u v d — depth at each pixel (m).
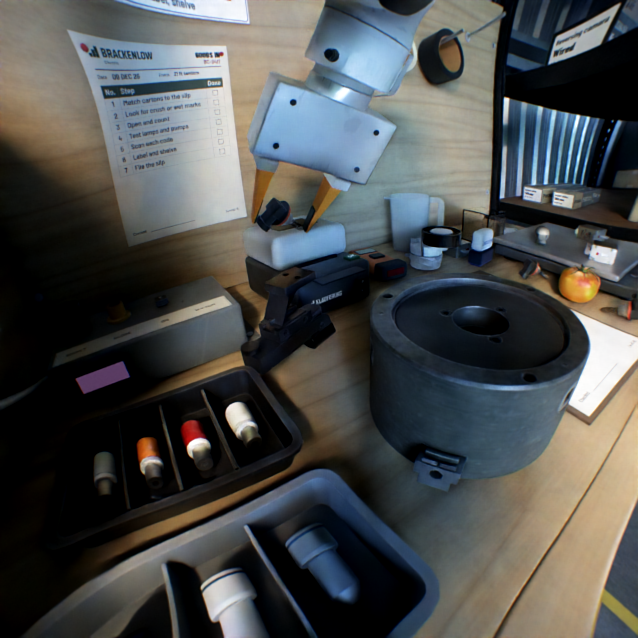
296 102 0.255
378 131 0.297
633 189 1.342
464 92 0.717
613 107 1.281
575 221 0.743
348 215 0.678
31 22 0.314
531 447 0.177
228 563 0.177
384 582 0.161
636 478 0.196
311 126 0.279
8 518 0.205
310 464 0.254
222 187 0.518
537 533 0.173
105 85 0.359
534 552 0.164
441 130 0.725
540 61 1.286
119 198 0.433
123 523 0.175
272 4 0.423
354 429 0.284
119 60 0.356
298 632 0.140
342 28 0.210
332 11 0.209
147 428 0.289
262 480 0.239
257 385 0.301
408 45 0.227
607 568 0.155
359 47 0.217
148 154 0.431
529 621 0.138
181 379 0.364
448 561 0.169
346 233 0.693
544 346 0.185
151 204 0.465
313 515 0.210
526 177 1.602
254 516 0.190
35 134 0.340
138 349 0.331
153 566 0.156
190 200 0.497
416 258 0.599
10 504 0.214
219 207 0.529
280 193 0.579
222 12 0.393
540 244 0.578
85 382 0.305
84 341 0.328
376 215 0.718
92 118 0.366
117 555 0.179
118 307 0.361
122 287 0.487
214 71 0.427
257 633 0.128
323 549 0.162
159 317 0.365
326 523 0.203
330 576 0.152
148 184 0.450
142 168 0.435
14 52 0.314
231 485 0.221
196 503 0.212
